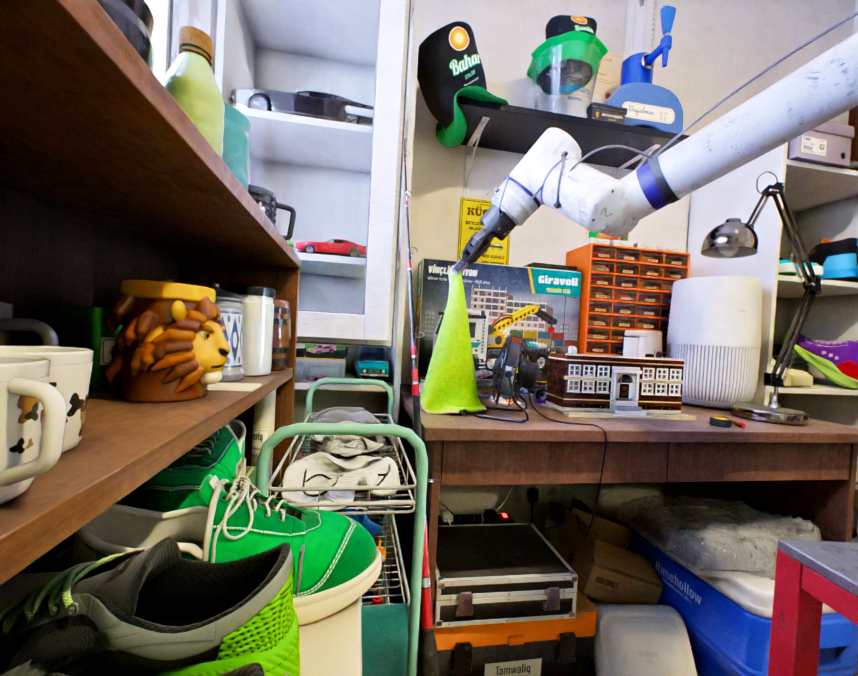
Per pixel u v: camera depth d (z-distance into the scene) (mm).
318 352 1087
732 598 916
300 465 629
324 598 381
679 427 875
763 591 873
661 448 879
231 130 416
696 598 1011
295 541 384
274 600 261
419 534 546
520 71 1424
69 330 456
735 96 1590
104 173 351
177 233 576
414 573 548
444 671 921
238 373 597
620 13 1487
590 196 716
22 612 252
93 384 465
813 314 1559
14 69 208
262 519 387
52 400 169
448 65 1141
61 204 458
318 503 526
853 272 1293
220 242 623
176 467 553
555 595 932
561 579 945
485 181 1414
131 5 275
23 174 365
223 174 358
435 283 1258
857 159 1651
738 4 1579
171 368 413
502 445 811
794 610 582
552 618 944
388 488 553
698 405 1197
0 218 399
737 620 903
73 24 173
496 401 860
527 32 1424
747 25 1589
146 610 307
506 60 1413
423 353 1259
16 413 174
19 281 425
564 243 1476
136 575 251
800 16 1634
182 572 303
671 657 981
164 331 406
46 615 246
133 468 241
